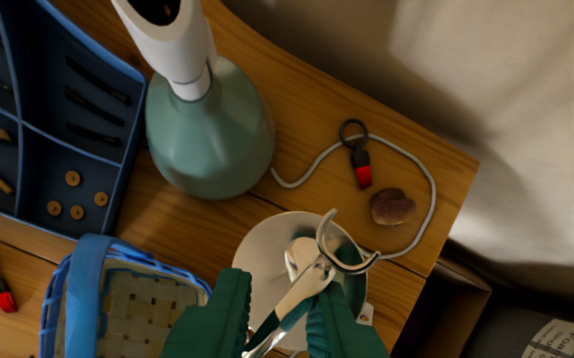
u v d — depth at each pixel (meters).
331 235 0.219
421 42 0.334
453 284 1.197
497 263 1.011
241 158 0.319
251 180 0.366
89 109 0.374
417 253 0.469
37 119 0.371
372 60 0.384
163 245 0.429
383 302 0.480
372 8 0.327
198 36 0.181
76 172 0.389
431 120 0.454
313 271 0.130
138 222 0.418
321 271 0.131
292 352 0.482
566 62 0.309
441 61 0.344
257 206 0.431
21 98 0.354
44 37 0.366
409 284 0.478
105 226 0.386
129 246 0.264
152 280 0.432
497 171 0.504
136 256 0.325
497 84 0.342
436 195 0.453
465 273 1.003
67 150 0.385
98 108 0.373
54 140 0.363
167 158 0.311
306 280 0.128
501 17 0.294
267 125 0.332
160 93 0.272
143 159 0.401
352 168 0.433
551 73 0.318
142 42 0.177
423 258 0.472
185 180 0.339
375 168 0.436
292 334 0.246
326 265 0.134
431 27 0.318
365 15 0.335
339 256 0.223
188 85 0.222
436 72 0.360
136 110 0.384
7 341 0.432
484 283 1.018
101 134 0.386
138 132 0.375
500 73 0.331
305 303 0.127
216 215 0.428
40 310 0.428
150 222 0.420
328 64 0.426
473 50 0.321
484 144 0.450
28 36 0.361
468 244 0.964
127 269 0.406
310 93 0.405
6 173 0.386
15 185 0.389
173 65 0.187
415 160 0.435
